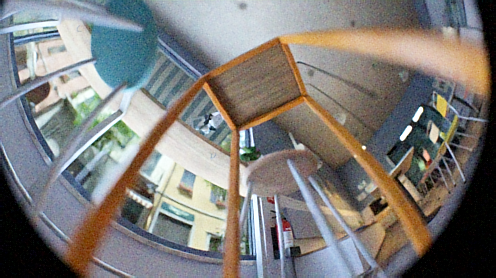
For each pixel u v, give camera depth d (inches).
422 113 66.97
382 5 86.59
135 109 24.99
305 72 112.07
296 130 130.06
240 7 96.77
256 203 29.96
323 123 128.31
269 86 23.58
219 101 23.72
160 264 7.33
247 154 43.31
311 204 8.55
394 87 116.20
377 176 6.13
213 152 27.90
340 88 116.47
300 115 124.74
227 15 98.77
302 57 108.22
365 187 99.75
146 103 24.48
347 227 7.76
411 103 100.25
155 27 11.95
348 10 93.31
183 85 103.10
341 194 92.62
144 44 11.90
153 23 11.70
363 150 9.07
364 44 4.93
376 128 135.38
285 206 41.07
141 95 23.96
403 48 2.69
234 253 6.00
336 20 97.21
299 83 22.37
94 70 22.20
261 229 22.29
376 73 111.05
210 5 96.13
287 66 22.52
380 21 92.91
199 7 96.43
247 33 103.05
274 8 96.68
